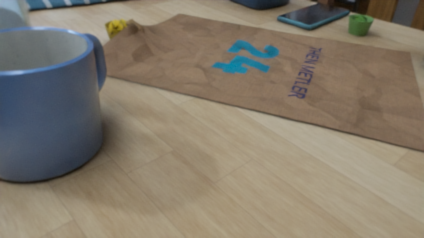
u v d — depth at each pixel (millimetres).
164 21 581
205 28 572
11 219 233
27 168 250
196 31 557
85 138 267
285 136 327
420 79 457
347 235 237
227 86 403
